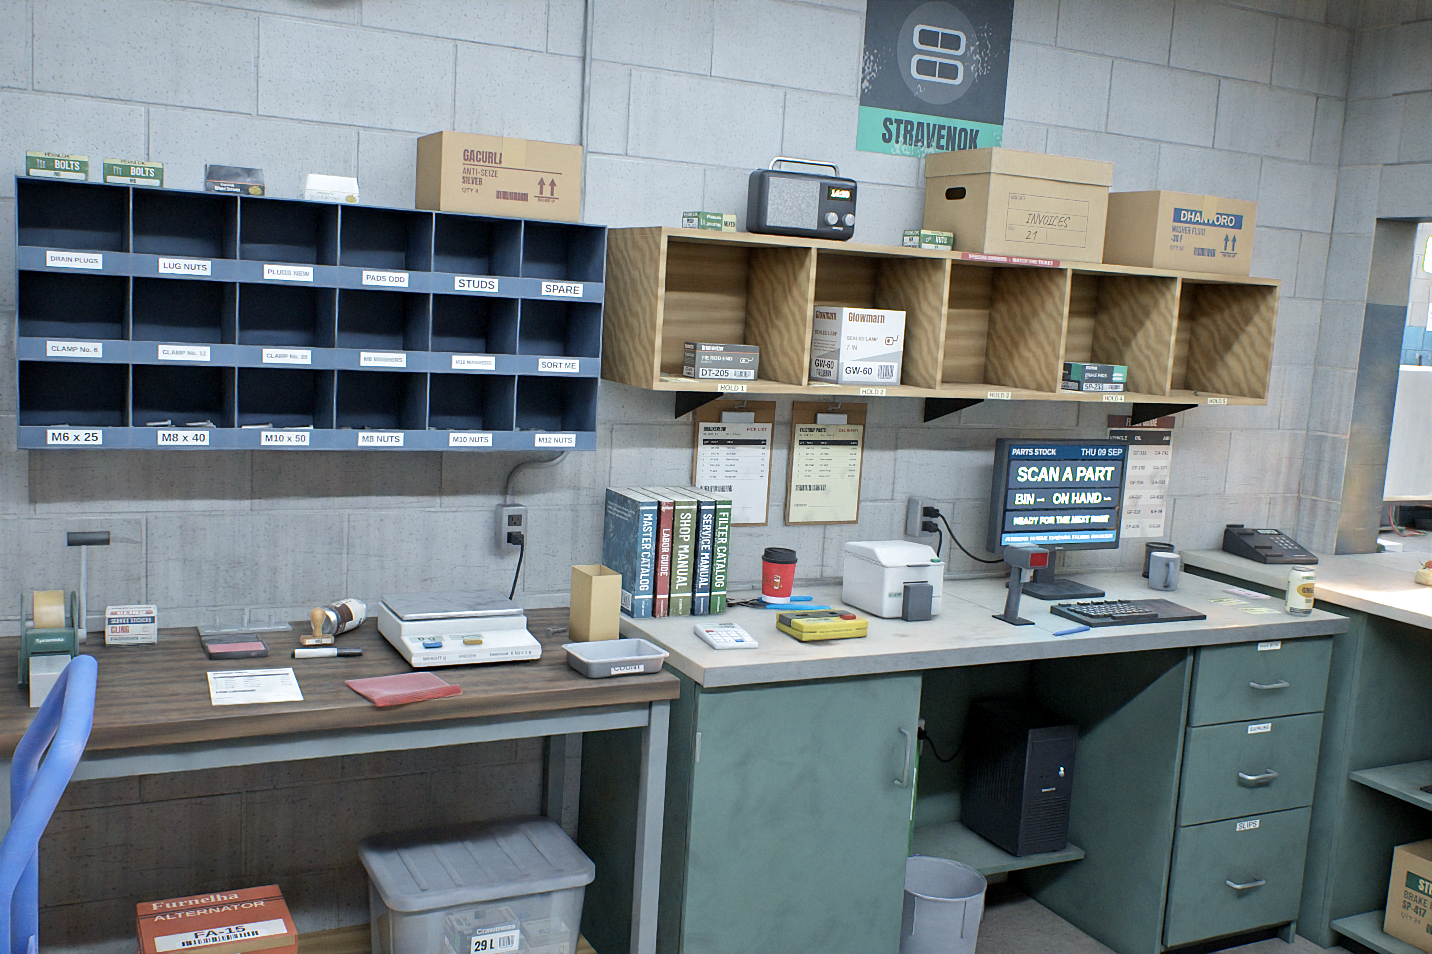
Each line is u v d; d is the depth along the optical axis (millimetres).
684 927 2783
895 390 3181
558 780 3214
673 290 3209
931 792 3781
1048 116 3638
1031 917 3756
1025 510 3546
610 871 3126
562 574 3199
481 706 2488
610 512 3158
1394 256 4111
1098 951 3580
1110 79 3718
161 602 2803
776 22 3236
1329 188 4156
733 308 3287
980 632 3125
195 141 2703
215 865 2933
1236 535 4064
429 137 2794
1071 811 3727
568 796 3292
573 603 2893
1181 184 3884
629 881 3028
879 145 3411
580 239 3013
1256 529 4126
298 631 2844
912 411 3581
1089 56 3670
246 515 2855
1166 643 3250
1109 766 3595
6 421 2626
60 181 2416
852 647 2917
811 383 3153
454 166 2729
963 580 3712
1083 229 3362
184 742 2288
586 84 3029
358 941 2998
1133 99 3760
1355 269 4111
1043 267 3405
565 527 3184
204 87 2696
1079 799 3698
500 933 2762
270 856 2984
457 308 2984
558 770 3210
